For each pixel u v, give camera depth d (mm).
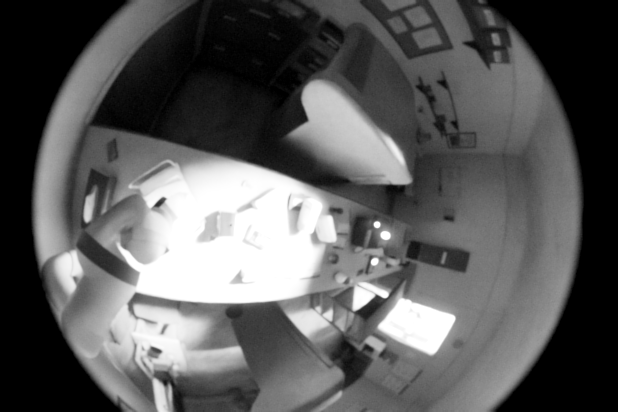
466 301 1473
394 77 578
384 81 505
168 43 326
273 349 948
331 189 2139
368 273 1188
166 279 422
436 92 1166
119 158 274
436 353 1438
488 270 1312
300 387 582
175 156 425
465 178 1948
